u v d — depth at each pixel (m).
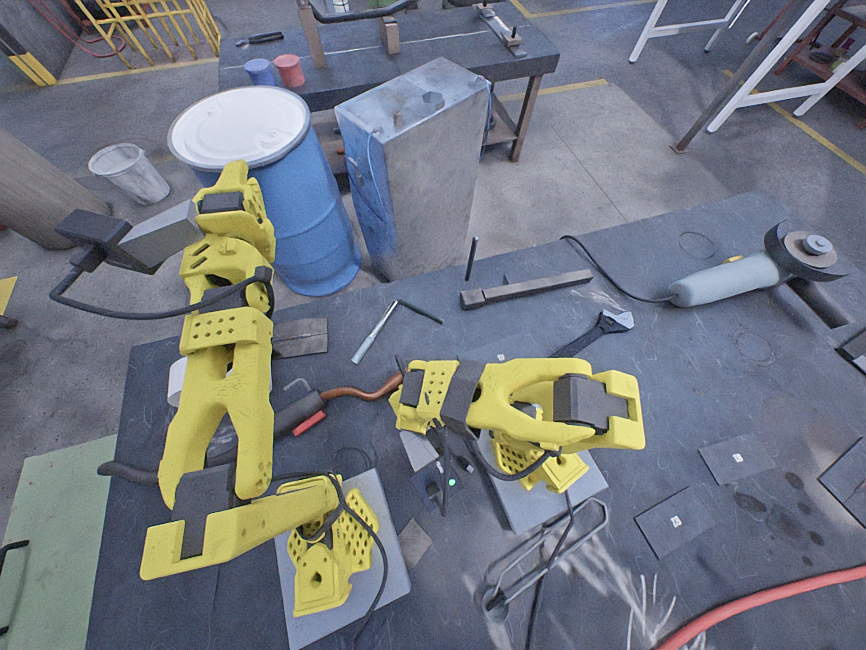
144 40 2.732
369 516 0.351
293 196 0.985
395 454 0.417
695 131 1.909
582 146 2.054
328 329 0.502
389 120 0.797
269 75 1.243
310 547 0.302
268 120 0.937
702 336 0.498
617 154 2.017
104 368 1.343
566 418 0.186
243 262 0.231
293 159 0.918
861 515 0.382
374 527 0.346
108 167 1.690
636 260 0.568
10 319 1.421
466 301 0.502
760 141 2.086
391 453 0.418
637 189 1.866
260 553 0.367
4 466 1.164
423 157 0.897
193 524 0.160
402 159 0.842
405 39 1.486
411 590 0.352
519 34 1.514
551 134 2.113
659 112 2.237
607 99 2.312
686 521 0.380
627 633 0.335
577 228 1.720
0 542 1.056
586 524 0.381
